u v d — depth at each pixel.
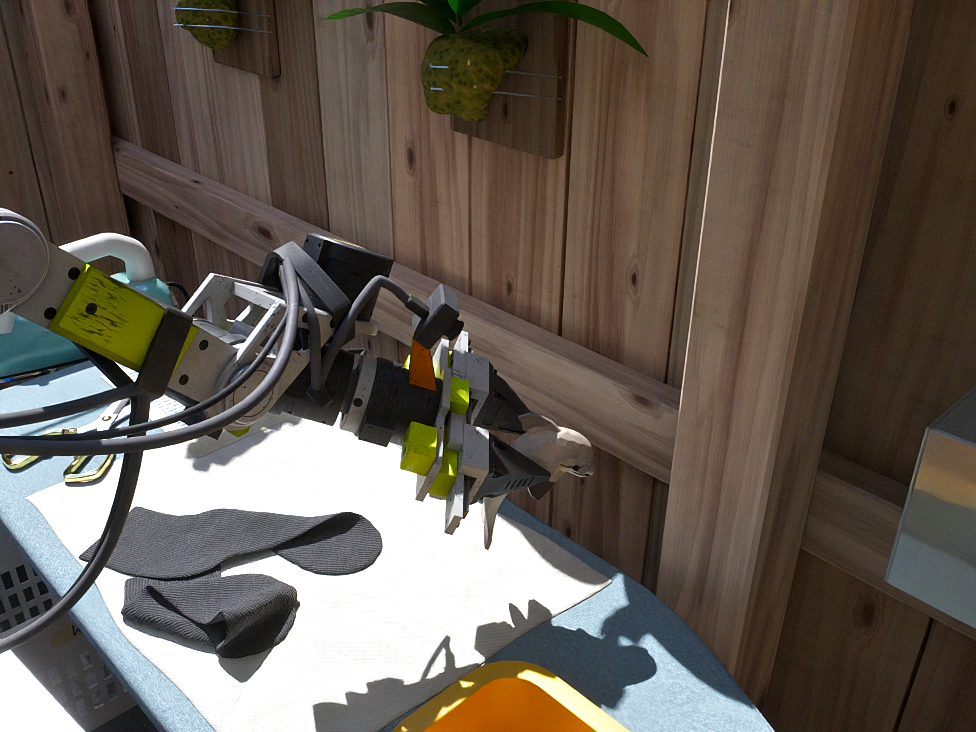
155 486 0.929
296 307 0.594
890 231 0.696
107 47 1.592
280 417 1.042
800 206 0.605
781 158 0.603
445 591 0.800
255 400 0.519
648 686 0.710
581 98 0.870
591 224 0.914
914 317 0.704
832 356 0.700
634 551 1.030
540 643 0.749
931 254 0.679
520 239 0.996
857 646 0.848
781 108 0.591
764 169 0.615
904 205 0.681
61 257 0.475
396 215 1.144
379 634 0.756
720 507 0.744
